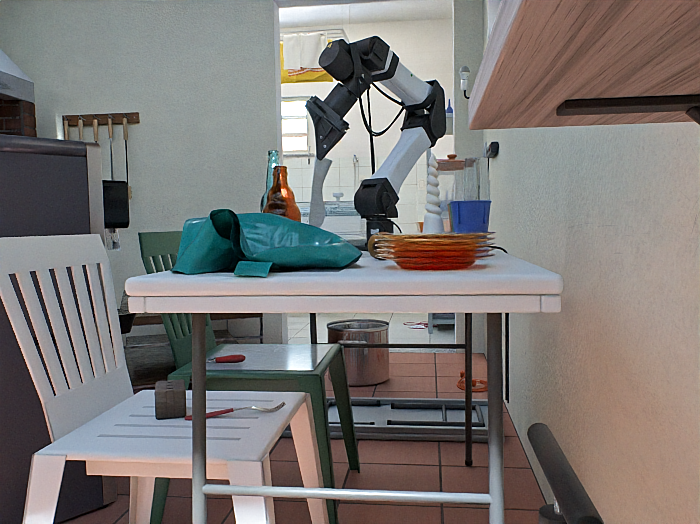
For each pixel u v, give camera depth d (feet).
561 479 1.910
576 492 1.803
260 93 12.680
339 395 6.577
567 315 4.872
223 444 3.559
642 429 3.170
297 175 21.323
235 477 3.358
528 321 6.803
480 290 2.731
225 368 5.421
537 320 6.233
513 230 7.937
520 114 1.238
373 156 4.719
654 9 0.628
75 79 13.145
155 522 5.303
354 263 3.670
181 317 5.784
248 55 12.654
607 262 3.763
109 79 13.053
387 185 4.506
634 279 3.270
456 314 12.510
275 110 12.667
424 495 2.971
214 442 3.595
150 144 13.044
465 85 11.659
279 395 4.559
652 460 3.031
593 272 4.086
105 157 13.187
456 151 12.280
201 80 12.812
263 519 3.332
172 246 5.943
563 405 5.052
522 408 7.315
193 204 13.022
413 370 11.138
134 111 13.036
